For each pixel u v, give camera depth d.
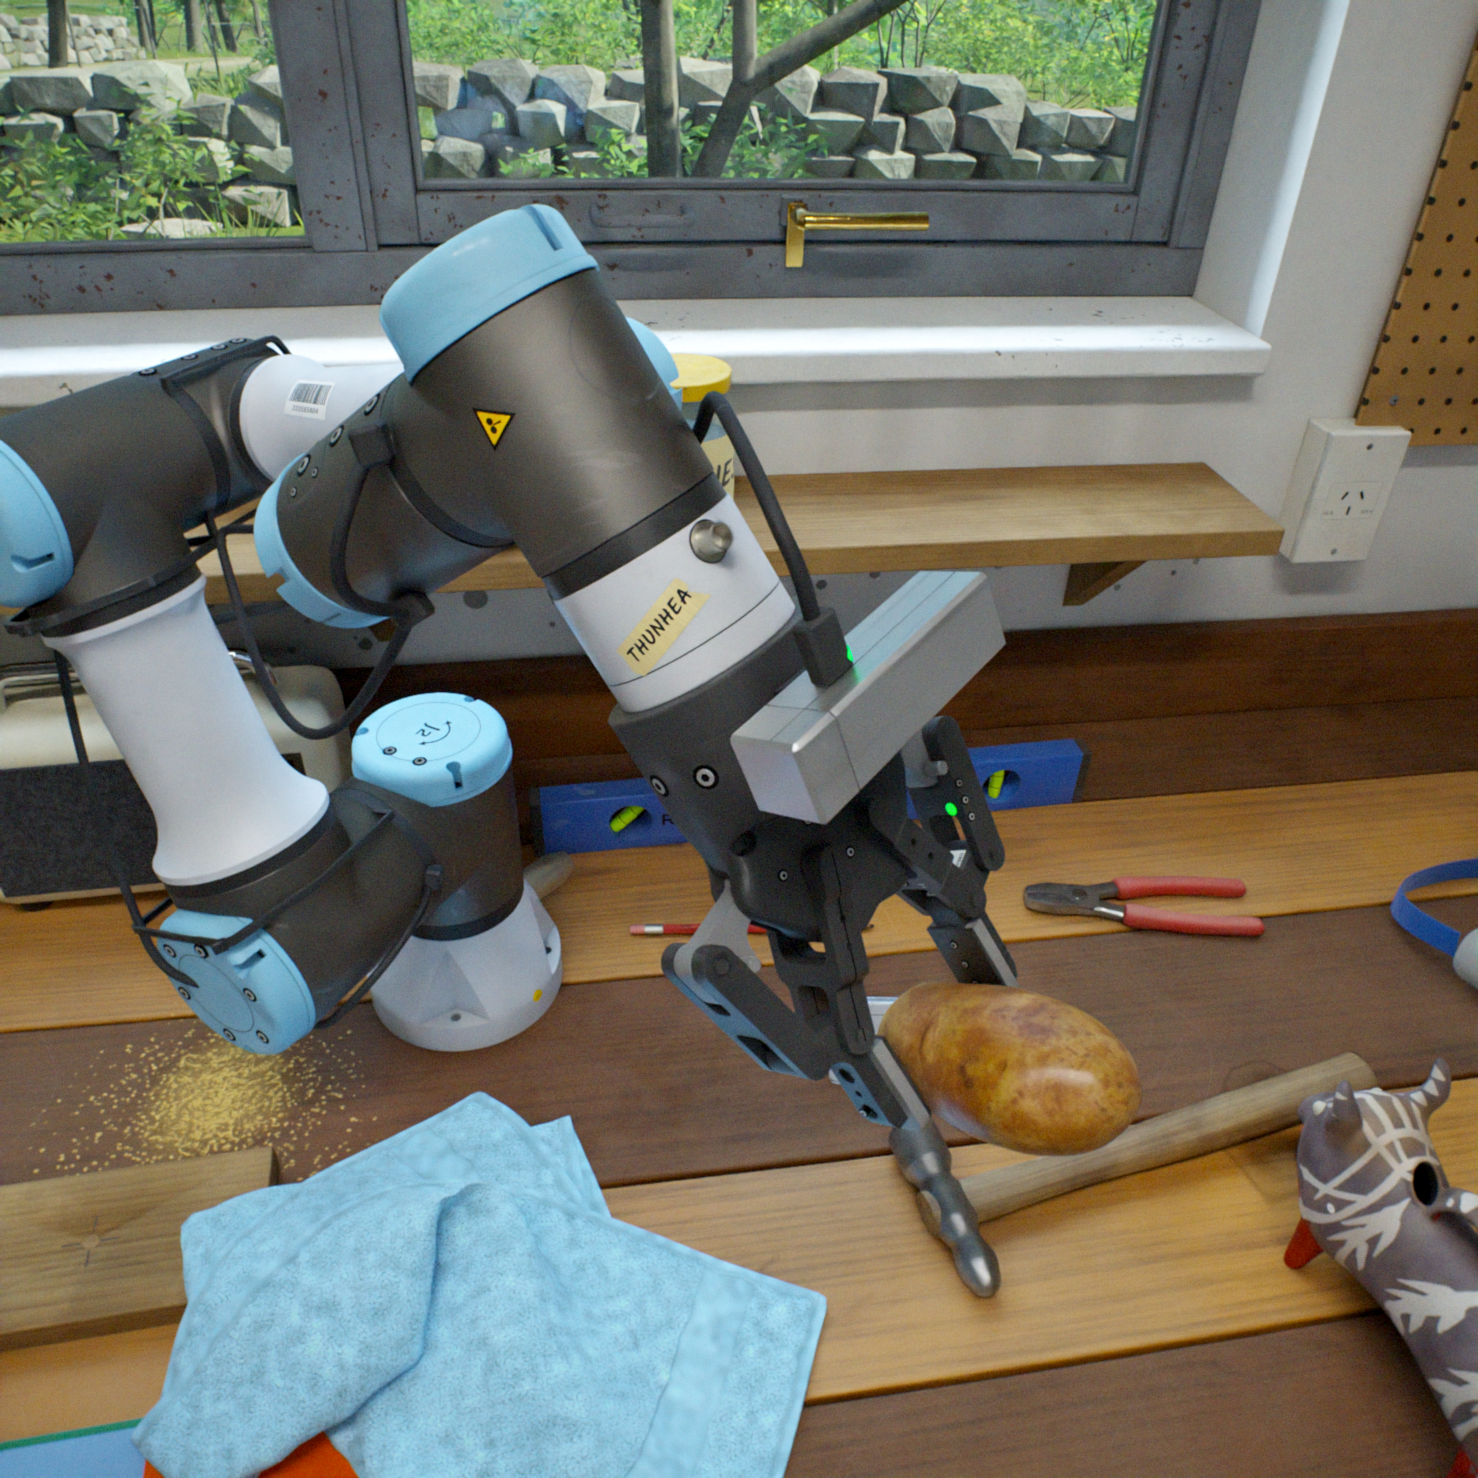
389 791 0.635
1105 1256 0.632
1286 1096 0.693
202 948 0.548
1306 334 0.895
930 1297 0.610
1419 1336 0.532
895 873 0.386
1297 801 0.971
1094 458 0.931
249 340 0.566
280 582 0.748
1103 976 0.803
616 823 0.890
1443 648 1.071
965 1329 0.597
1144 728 1.054
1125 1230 0.645
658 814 0.883
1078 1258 0.630
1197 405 0.917
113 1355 0.570
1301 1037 0.762
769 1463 0.536
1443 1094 0.570
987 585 0.329
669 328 0.853
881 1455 0.545
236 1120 0.686
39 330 0.819
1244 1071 0.738
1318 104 0.799
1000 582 0.986
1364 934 0.842
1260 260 0.882
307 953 0.565
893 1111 0.379
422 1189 0.596
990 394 0.885
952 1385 0.574
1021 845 0.915
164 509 0.511
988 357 0.842
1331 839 0.931
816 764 0.287
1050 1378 0.577
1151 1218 0.651
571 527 0.323
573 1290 0.586
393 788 0.637
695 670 0.333
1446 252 0.849
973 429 0.900
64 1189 0.624
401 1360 0.529
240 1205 0.599
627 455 0.319
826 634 0.298
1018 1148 0.353
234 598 0.531
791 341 0.835
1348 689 1.083
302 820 0.563
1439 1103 0.572
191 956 0.562
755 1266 0.622
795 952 0.385
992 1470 0.540
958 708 1.025
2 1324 0.562
